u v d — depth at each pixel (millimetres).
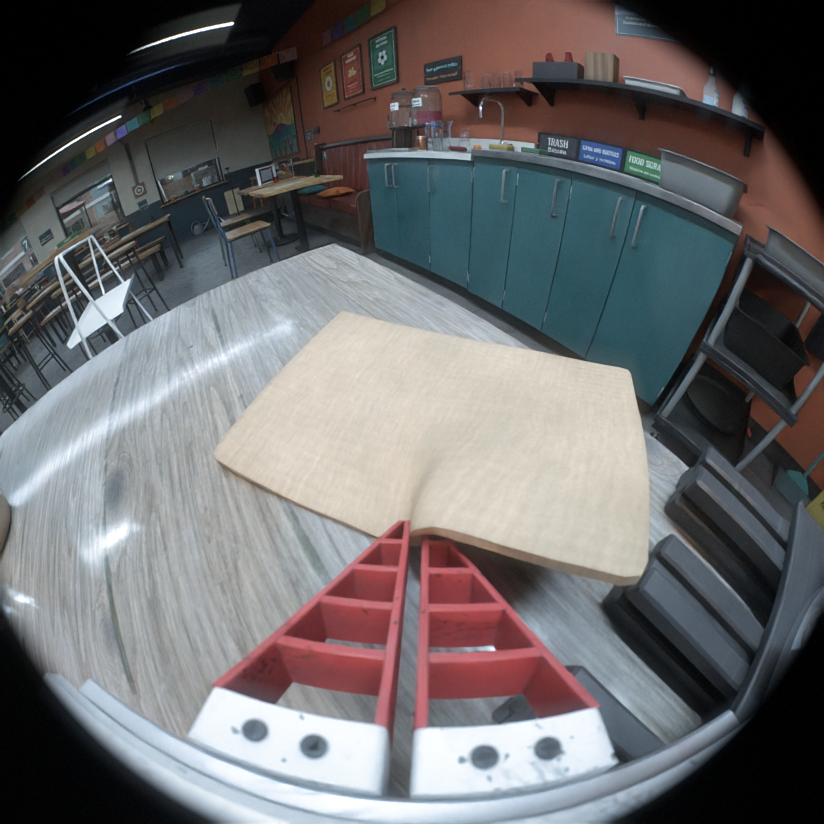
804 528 63
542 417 130
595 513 76
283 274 325
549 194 1043
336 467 145
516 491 90
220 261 3054
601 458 98
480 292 1725
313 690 83
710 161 667
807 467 749
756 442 1015
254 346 226
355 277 300
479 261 1599
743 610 58
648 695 67
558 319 1370
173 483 143
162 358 230
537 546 70
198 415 178
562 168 907
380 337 214
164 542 120
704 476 99
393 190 1859
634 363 1124
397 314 244
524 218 1215
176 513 131
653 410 1244
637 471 88
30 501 122
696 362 752
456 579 79
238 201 4528
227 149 4104
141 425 175
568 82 793
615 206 849
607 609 96
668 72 504
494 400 151
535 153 987
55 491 132
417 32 1223
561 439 113
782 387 551
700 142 646
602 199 874
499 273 1530
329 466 146
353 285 287
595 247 1018
